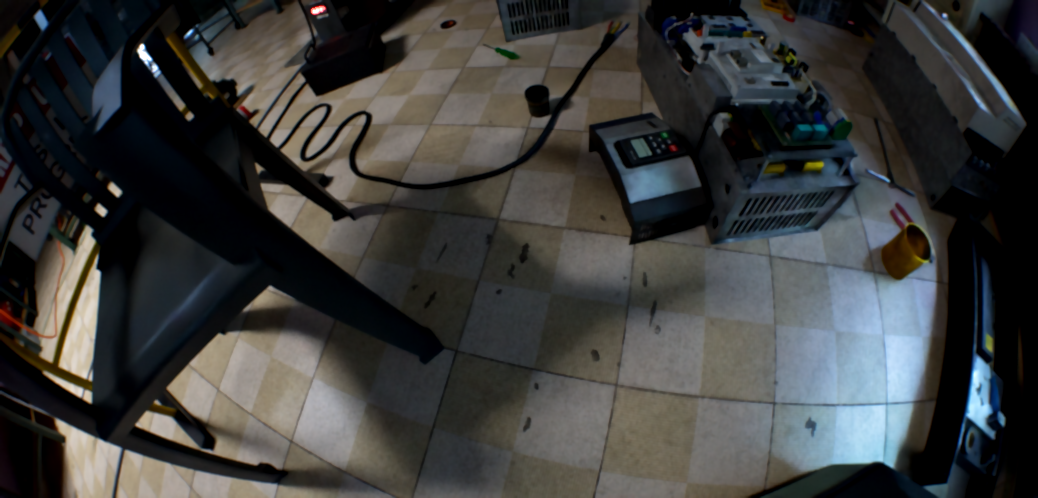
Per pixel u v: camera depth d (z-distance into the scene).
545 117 0.946
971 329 0.317
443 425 0.580
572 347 0.619
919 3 0.525
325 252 0.832
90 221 0.369
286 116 1.251
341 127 1.097
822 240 0.619
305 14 1.186
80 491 0.450
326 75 1.198
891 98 0.735
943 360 0.385
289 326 0.737
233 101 1.448
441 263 0.758
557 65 1.074
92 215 0.369
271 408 0.634
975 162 0.375
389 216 0.854
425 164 0.928
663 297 0.635
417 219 0.833
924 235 0.465
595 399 0.564
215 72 1.982
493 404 0.588
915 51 0.552
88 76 0.335
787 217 0.599
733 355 0.551
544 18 1.143
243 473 0.459
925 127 0.571
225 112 0.495
